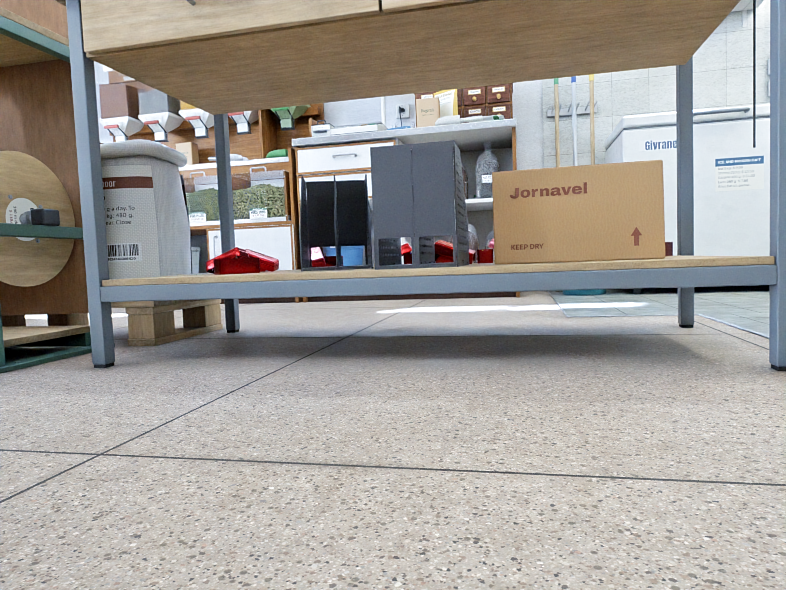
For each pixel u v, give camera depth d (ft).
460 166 4.037
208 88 4.915
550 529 1.487
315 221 5.286
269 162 11.321
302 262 4.543
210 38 3.873
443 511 1.617
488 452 2.088
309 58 4.291
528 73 4.854
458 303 8.869
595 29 3.951
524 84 11.224
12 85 5.385
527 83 11.210
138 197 5.575
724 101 10.423
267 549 1.441
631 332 4.994
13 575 1.365
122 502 1.769
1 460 2.216
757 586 1.202
